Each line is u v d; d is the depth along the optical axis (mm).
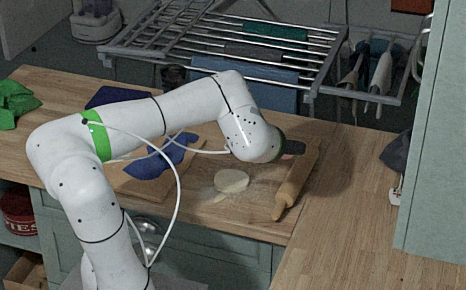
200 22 4941
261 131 1673
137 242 2229
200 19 3022
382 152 2244
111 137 1559
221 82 1690
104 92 2560
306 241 1935
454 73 997
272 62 2705
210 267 2181
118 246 1490
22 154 2256
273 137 1716
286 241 1964
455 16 953
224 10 4844
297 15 4686
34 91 2572
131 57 2736
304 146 1881
